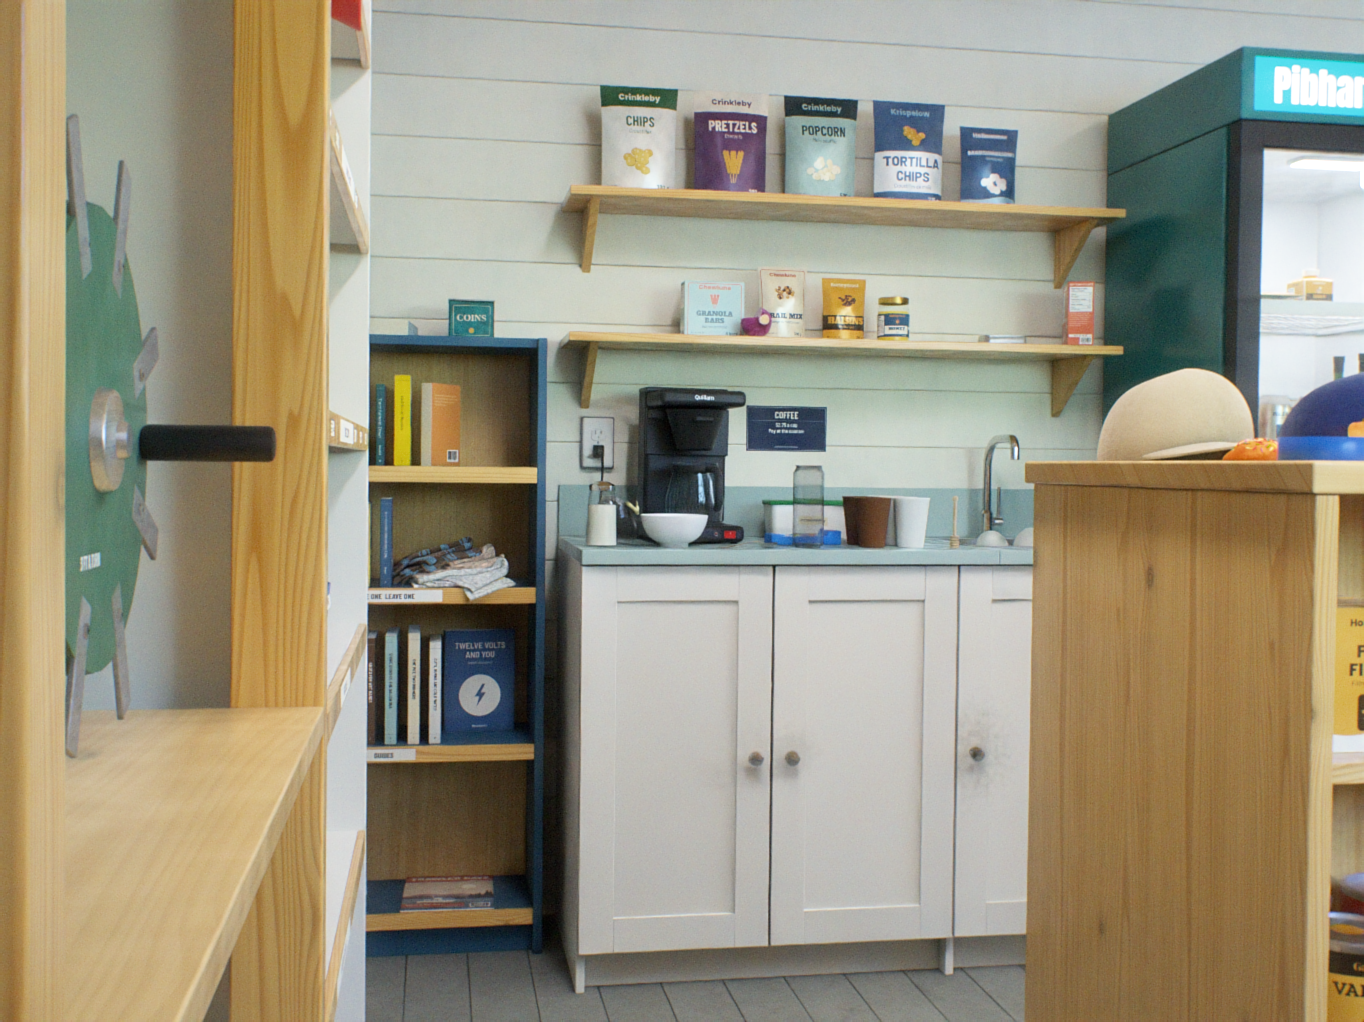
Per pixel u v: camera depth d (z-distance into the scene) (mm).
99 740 974
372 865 3366
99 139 1133
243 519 1107
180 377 1148
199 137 1146
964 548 3073
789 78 3500
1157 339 3349
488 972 3050
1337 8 3743
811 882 2999
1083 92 3630
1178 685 1575
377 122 3336
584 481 3441
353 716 2237
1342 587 1684
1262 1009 1411
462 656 3278
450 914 3134
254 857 696
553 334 3419
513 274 3399
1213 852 1502
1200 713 1530
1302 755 1349
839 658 2996
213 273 1150
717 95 3344
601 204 3309
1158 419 1763
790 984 3001
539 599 3148
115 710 1090
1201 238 3159
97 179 1134
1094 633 1777
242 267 1101
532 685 3237
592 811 2908
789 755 2943
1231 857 1468
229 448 981
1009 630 3059
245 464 1106
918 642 3025
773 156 3498
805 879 2997
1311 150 3037
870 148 3539
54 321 325
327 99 1112
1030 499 3620
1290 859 1367
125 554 933
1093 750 1777
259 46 1099
